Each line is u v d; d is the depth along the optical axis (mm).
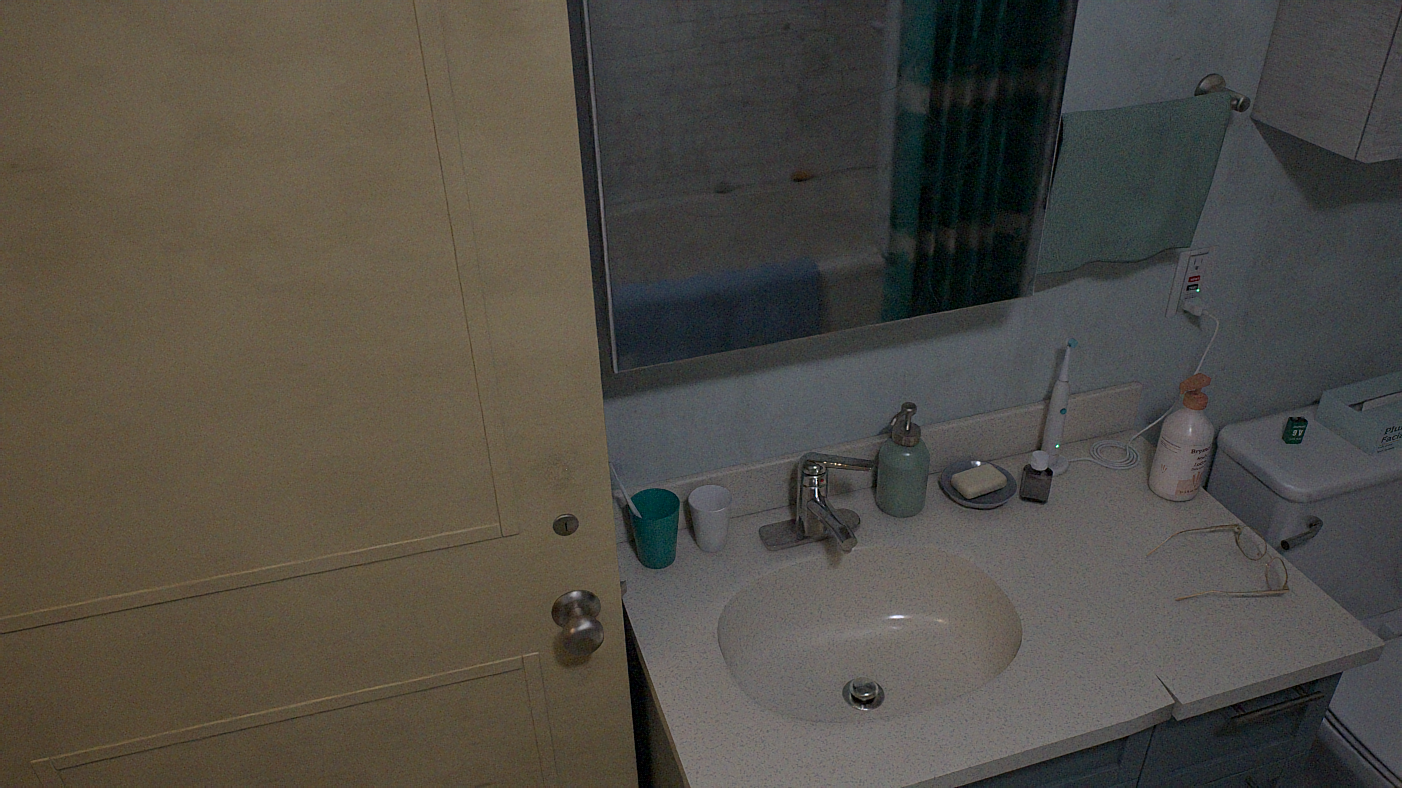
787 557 1565
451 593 1308
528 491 1259
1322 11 1414
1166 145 1448
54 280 993
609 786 1573
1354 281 1812
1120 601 1468
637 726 1667
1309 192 1677
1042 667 1372
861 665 1566
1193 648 1392
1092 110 1409
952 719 1307
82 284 1001
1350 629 1412
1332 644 1390
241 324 1062
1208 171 1489
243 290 1044
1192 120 1437
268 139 978
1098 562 1535
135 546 1159
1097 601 1469
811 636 1600
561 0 982
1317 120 1453
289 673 1306
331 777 1415
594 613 1374
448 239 1073
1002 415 1701
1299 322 1823
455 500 1238
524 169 1056
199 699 1290
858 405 1626
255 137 974
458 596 1313
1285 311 1799
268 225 1018
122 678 1245
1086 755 1382
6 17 875
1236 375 1845
